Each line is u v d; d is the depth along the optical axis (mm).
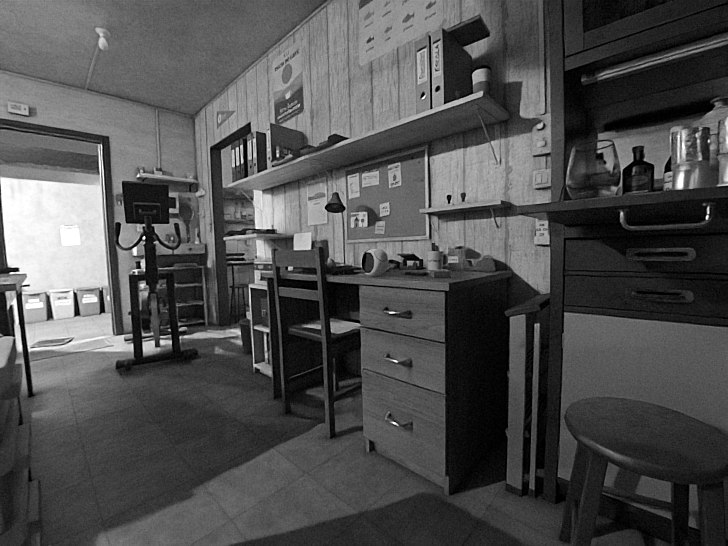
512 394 1059
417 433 1133
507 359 1484
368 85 1940
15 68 2648
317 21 2217
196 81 3082
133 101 3402
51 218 4485
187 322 3652
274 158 2138
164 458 1311
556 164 953
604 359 906
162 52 2596
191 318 3852
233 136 3273
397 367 1175
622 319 871
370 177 1966
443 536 923
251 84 2891
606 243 885
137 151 3462
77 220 4707
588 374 936
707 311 750
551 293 989
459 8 1511
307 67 2326
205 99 3461
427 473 1168
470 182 1546
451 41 1331
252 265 4524
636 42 800
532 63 1316
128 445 1402
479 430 1254
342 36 2061
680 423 680
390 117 1845
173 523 981
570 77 953
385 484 1147
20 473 657
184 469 1242
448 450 1071
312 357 2049
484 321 1251
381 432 1255
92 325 3934
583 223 904
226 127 3293
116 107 3300
